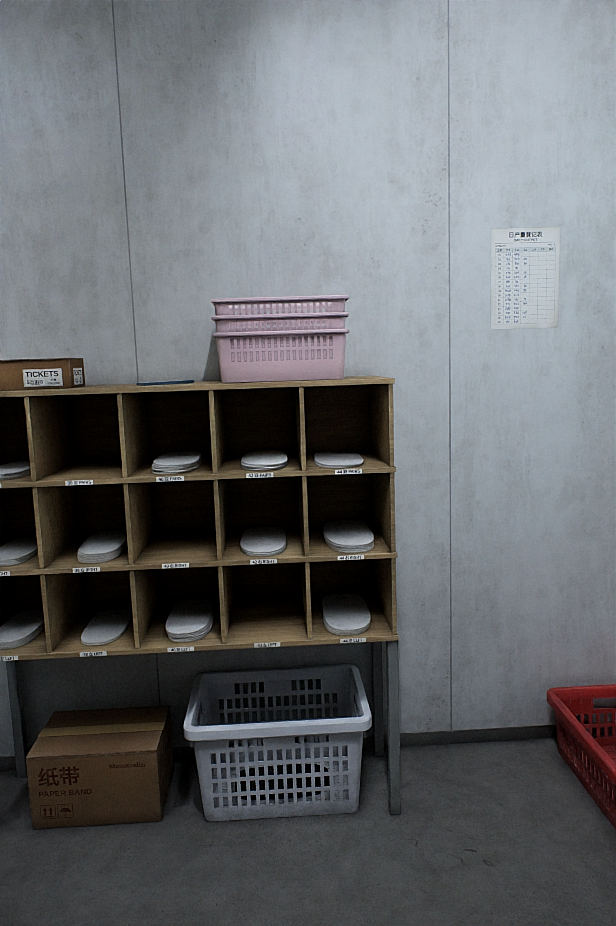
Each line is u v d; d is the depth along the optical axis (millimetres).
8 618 2126
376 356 2143
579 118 2074
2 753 2262
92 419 2113
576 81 2058
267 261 2086
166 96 2007
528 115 2065
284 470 1833
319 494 2181
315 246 2087
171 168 2035
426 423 2180
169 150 2028
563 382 2184
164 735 2079
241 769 2220
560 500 2237
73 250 2054
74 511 2117
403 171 2069
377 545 1941
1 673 2224
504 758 2241
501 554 2253
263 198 2060
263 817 1983
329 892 1701
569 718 2086
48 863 1833
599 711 2273
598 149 2089
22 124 1998
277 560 1847
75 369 1902
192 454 2013
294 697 2286
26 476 1879
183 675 2256
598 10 2033
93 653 1857
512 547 2251
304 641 1883
